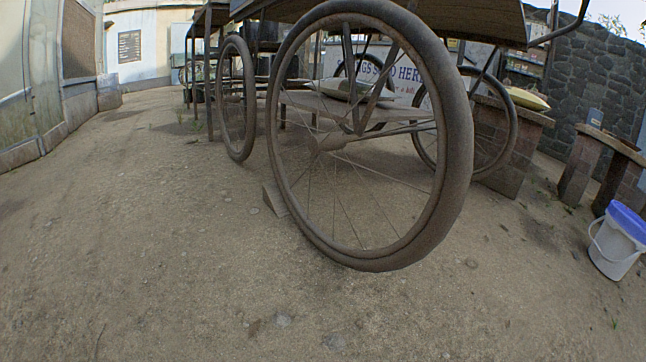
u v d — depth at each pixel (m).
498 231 0.735
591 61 1.439
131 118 1.843
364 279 0.528
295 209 0.645
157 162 0.972
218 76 1.028
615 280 0.394
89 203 0.588
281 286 0.486
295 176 0.975
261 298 0.448
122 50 4.036
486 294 0.478
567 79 1.852
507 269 0.556
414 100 1.130
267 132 0.658
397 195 0.915
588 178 0.849
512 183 0.965
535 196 1.070
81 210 0.541
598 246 0.506
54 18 0.638
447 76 0.235
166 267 0.462
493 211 0.861
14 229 0.292
